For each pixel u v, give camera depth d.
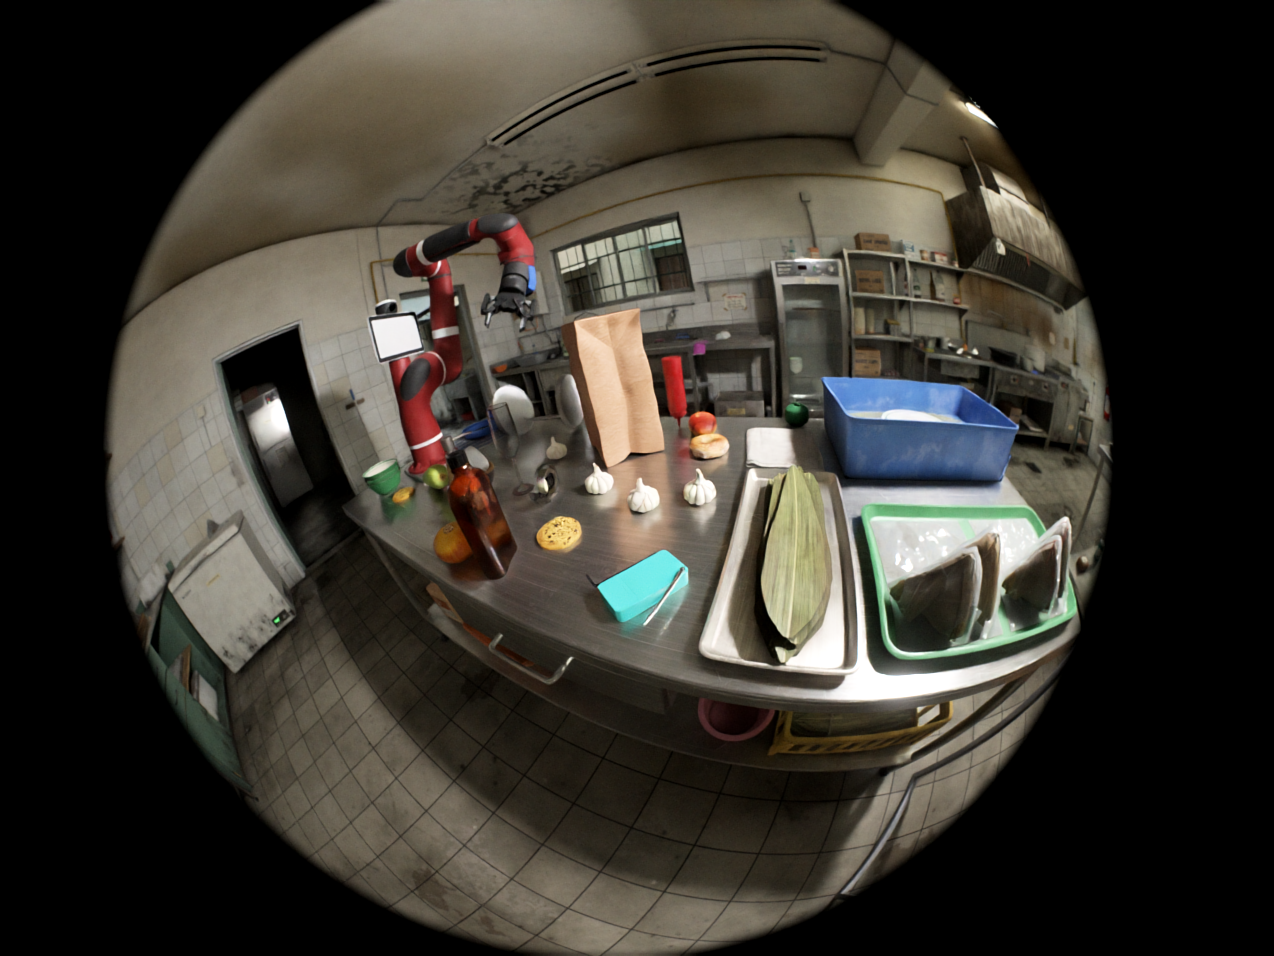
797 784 0.424
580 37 0.531
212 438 0.965
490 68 0.654
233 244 0.646
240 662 0.641
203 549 0.633
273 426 2.966
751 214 2.165
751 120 1.376
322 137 0.514
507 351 3.949
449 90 0.727
